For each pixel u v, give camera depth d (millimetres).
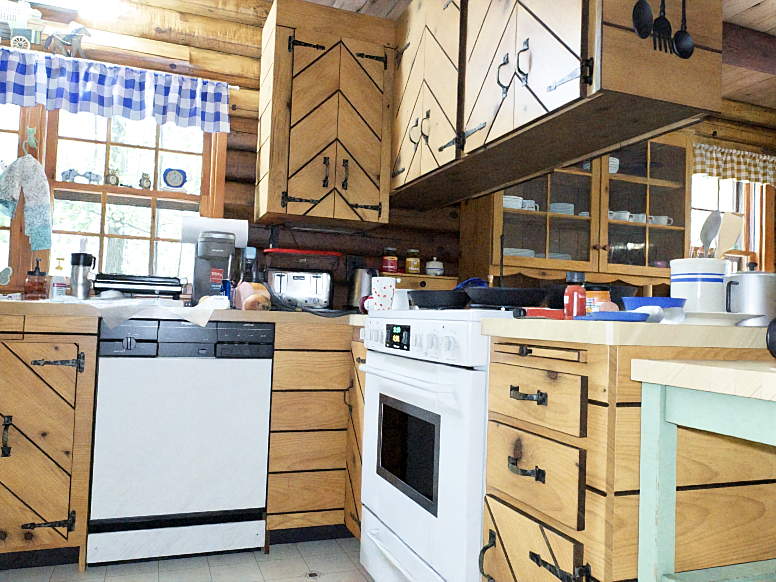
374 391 2053
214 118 2815
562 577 1125
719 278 1527
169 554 2178
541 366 1260
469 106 2052
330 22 2707
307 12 2672
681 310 1172
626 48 1488
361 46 2735
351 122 2710
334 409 2417
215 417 2231
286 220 2809
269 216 2711
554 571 1147
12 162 2526
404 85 2619
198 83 2781
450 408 1531
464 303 1989
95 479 2089
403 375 1699
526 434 1263
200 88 2773
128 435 2128
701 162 3809
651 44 1516
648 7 1491
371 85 2747
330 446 2407
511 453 1311
